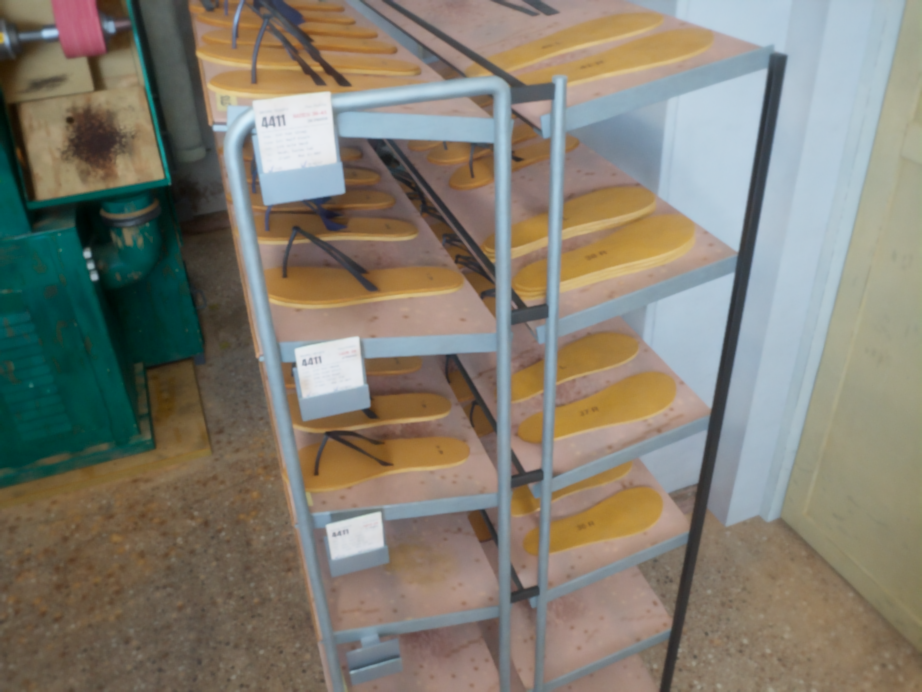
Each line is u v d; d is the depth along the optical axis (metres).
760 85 1.615
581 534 1.283
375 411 1.187
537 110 0.847
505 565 1.108
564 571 1.237
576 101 0.846
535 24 1.124
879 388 1.785
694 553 1.243
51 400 2.330
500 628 1.188
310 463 1.063
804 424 2.032
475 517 1.668
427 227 1.210
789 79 1.599
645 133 1.650
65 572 2.136
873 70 1.536
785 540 2.153
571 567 1.240
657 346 1.882
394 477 1.074
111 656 1.906
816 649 1.859
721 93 1.588
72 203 2.263
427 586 1.212
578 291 1.000
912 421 1.716
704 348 1.949
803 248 1.760
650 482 1.347
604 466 1.091
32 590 2.084
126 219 2.293
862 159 1.644
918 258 1.606
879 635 1.882
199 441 2.551
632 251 1.025
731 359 1.042
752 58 0.835
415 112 0.815
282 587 2.077
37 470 2.395
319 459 1.032
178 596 2.059
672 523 1.269
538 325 0.958
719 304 1.891
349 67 0.938
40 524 2.293
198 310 3.331
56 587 2.092
